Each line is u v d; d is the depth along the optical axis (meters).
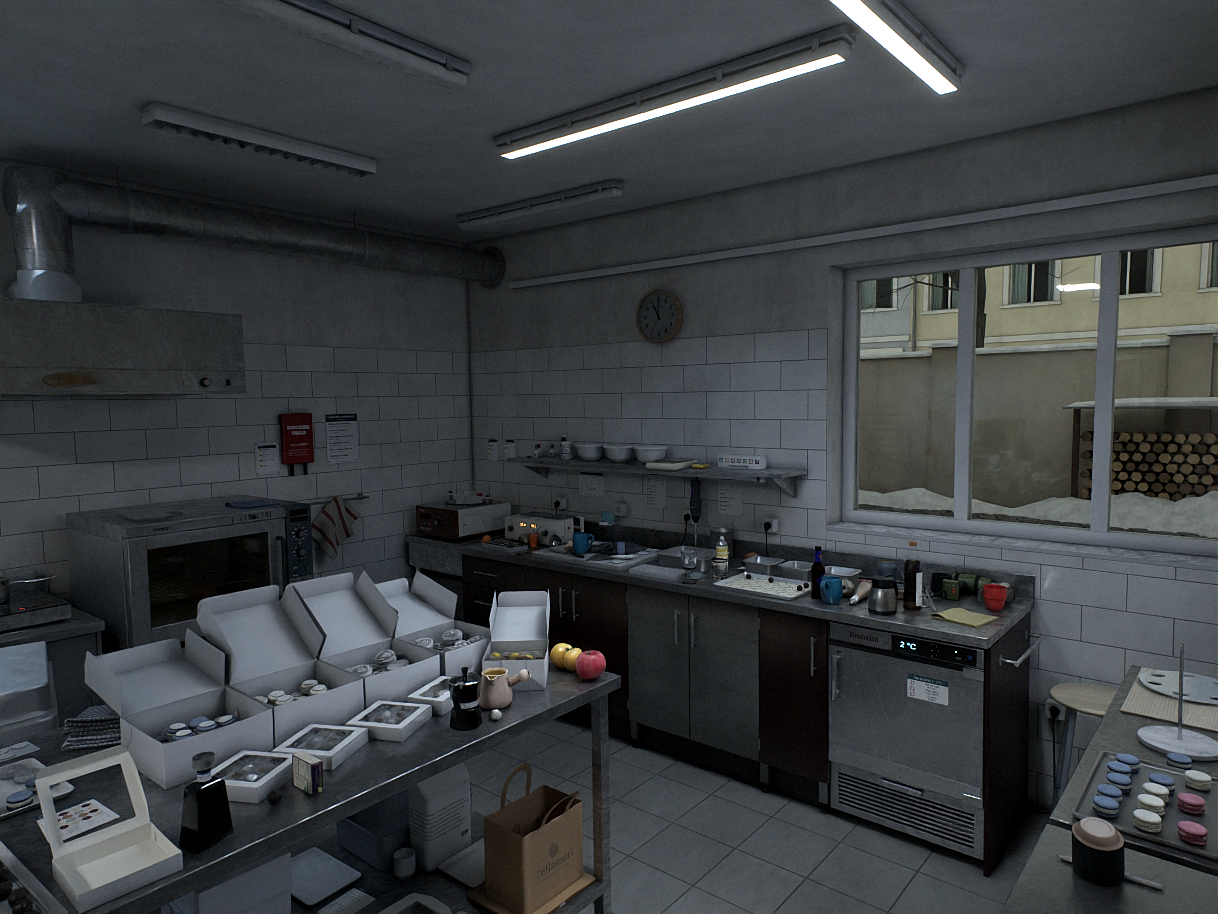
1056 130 3.243
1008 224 3.373
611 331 4.774
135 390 3.347
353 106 2.929
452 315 5.481
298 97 2.841
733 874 2.997
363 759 1.986
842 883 2.940
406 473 5.237
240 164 3.641
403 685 2.345
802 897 2.861
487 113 3.009
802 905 2.818
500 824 2.519
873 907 2.807
